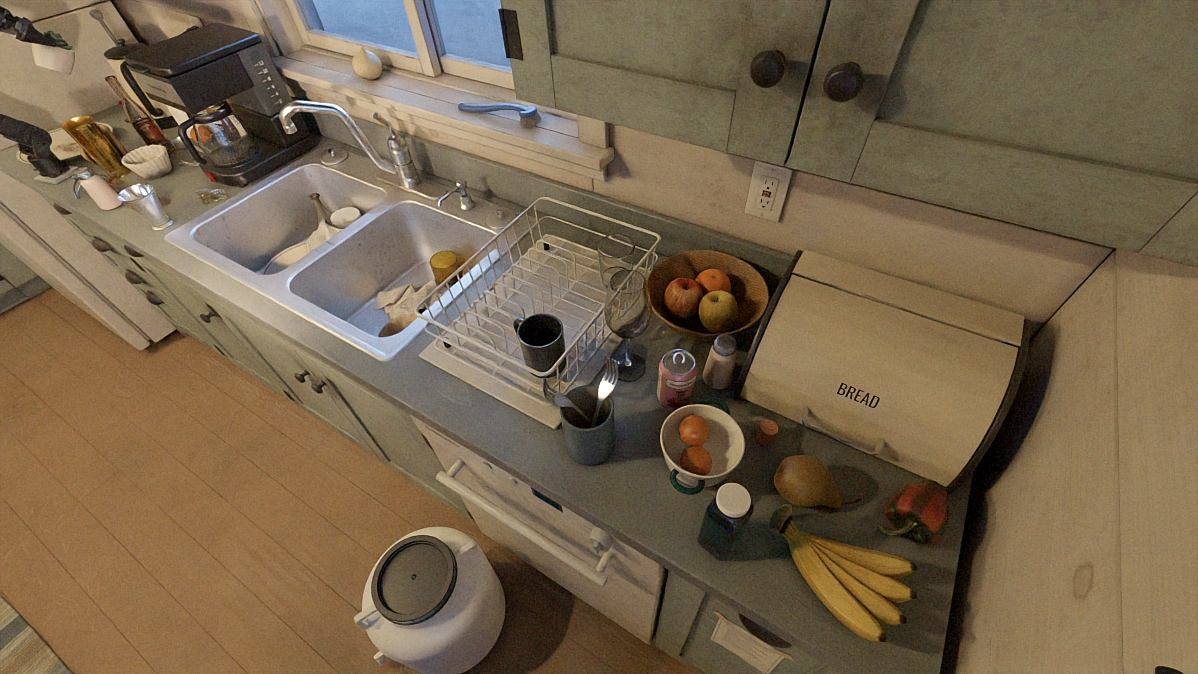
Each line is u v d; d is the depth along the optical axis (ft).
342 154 5.145
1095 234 1.566
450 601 4.110
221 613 5.270
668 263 3.523
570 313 3.585
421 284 4.840
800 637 2.269
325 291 4.304
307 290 4.160
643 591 3.453
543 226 4.281
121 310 7.107
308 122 5.449
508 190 4.440
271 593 5.369
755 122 1.885
